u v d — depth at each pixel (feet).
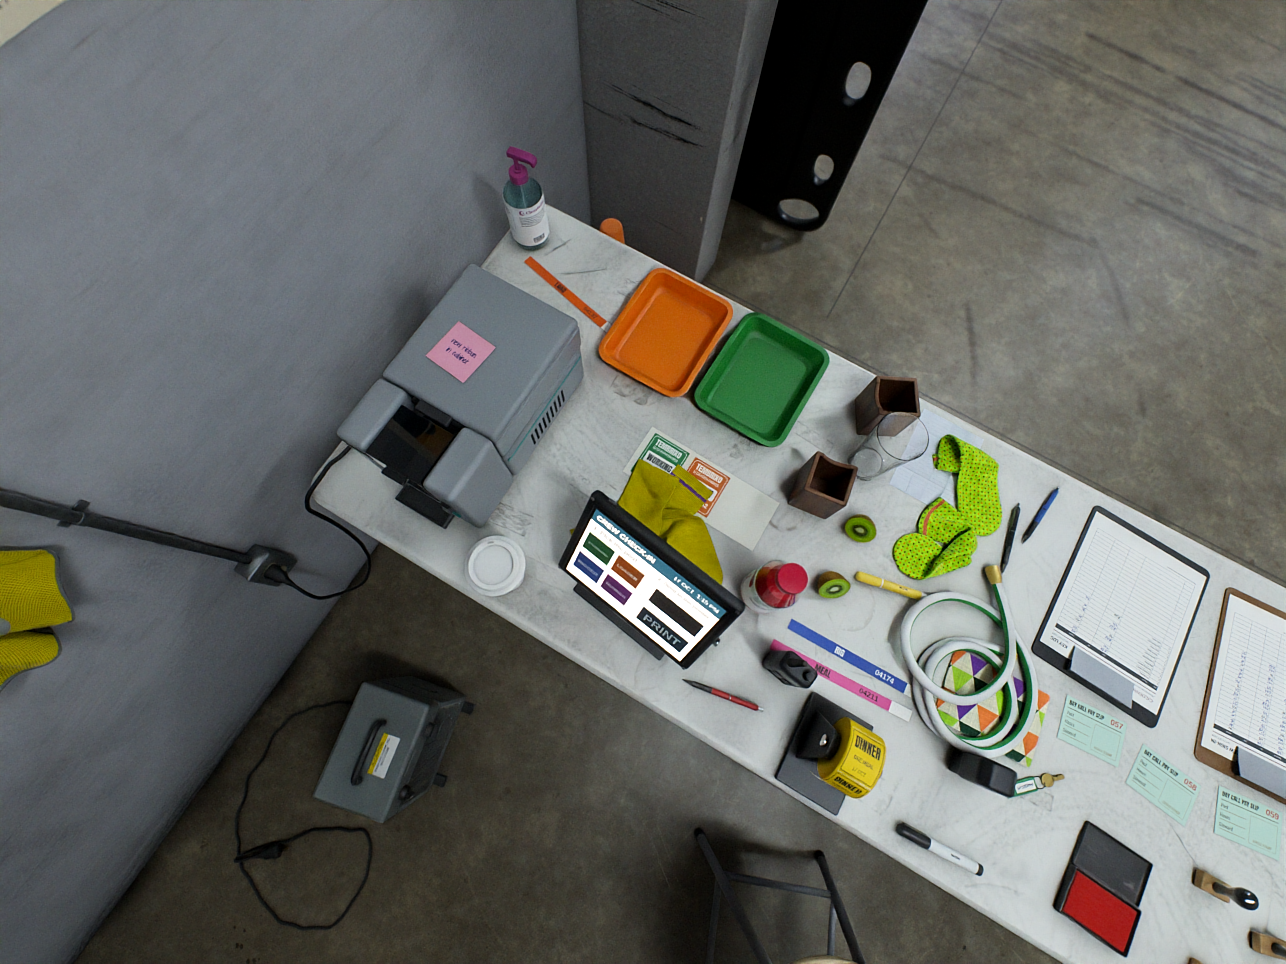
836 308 6.719
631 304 3.696
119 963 4.658
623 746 5.282
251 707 5.110
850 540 3.434
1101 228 7.224
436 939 4.798
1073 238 7.160
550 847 5.026
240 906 4.803
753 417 3.619
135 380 2.709
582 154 5.438
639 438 3.559
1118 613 3.365
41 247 2.142
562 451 3.513
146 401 2.809
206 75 2.340
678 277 3.770
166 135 2.321
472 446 2.792
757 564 3.368
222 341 3.017
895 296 6.802
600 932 4.863
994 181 7.363
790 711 3.145
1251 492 6.284
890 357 6.565
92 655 3.282
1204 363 6.726
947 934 4.971
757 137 6.019
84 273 2.307
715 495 3.467
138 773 4.173
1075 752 3.149
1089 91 7.885
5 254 2.060
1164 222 7.295
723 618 2.654
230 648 4.405
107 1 1.966
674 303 3.830
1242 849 3.048
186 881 4.837
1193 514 6.181
